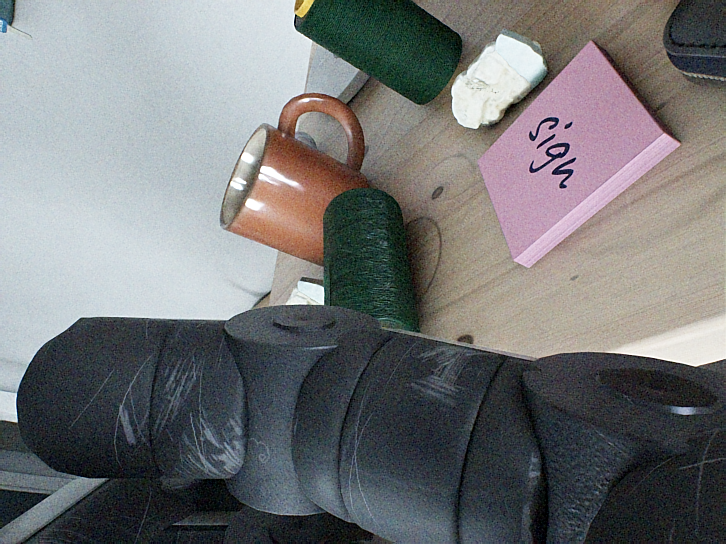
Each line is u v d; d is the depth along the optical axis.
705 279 0.187
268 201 0.378
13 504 3.202
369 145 0.467
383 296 0.289
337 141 0.538
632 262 0.212
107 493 0.082
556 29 0.302
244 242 1.291
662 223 0.207
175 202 1.179
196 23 0.816
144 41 0.849
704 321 0.183
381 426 0.057
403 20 0.353
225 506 0.092
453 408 0.055
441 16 0.431
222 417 0.066
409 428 0.055
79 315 1.688
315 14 0.338
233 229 0.395
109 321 0.073
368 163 0.456
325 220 0.351
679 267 0.196
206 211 1.198
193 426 0.066
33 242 1.354
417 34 0.358
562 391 0.051
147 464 0.069
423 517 0.054
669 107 0.223
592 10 0.282
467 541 0.052
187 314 1.637
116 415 0.066
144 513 0.080
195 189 1.137
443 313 0.299
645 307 0.201
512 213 0.264
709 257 0.188
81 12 0.818
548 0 0.318
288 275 0.528
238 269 1.397
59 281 1.513
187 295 1.535
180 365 0.068
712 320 0.181
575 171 0.238
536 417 0.050
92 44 0.862
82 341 0.070
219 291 1.503
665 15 0.242
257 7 0.787
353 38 0.350
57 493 0.085
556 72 0.289
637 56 0.246
